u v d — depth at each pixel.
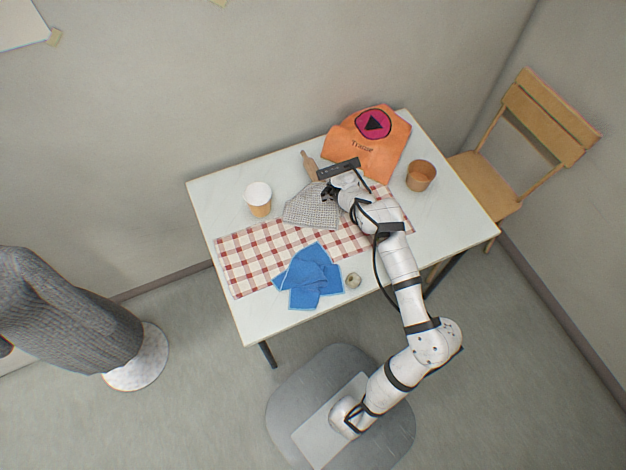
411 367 0.910
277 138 1.360
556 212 1.611
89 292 1.216
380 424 1.354
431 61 1.363
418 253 1.195
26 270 0.854
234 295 1.121
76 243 1.364
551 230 1.673
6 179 1.023
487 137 1.831
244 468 1.539
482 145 1.884
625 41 1.124
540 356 1.761
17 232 1.198
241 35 0.973
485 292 1.906
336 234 1.220
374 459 1.302
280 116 1.275
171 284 1.907
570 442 1.593
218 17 0.909
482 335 1.805
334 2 1.006
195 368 1.720
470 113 1.779
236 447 1.575
